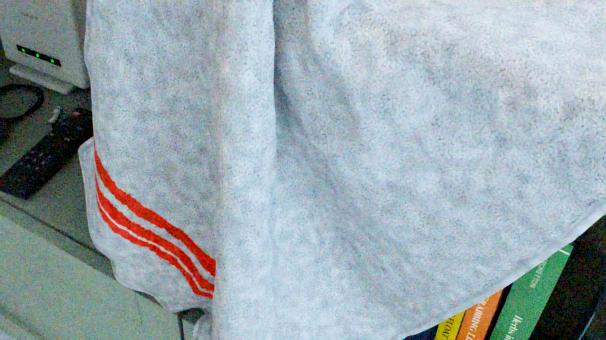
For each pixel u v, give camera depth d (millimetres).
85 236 706
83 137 790
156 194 506
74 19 773
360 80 327
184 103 437
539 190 330
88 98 859
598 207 318
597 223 721
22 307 907
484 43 300
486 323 543
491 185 342
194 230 532
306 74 350
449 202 367
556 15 312
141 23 395
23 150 789
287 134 419
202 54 389
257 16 327
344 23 320
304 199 460
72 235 707
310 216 471
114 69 431
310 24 318
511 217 353
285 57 352
